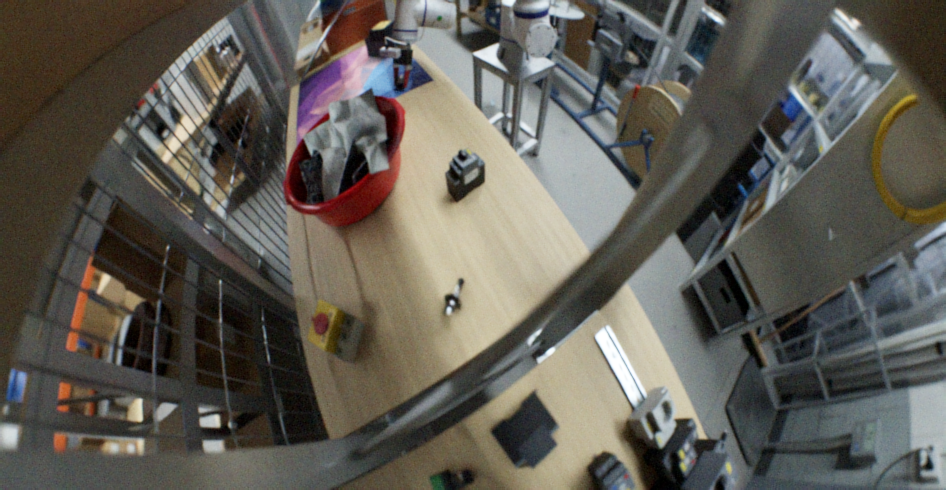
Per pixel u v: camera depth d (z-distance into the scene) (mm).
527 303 557
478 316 547
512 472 377
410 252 604
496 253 602
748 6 57
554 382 438
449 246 609
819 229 392
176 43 146
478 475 375
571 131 1811
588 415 411
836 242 291
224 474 126
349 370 495
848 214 260
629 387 424
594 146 1756
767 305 715
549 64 1121
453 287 571
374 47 986
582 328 475
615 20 1243
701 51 1066
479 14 2236
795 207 481
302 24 1621
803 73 499
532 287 571
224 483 120
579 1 1645
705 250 1431
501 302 559
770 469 670
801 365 707
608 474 315
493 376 800
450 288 570
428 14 682
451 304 520
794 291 553
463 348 522
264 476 179
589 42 1470
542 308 263
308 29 1491
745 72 99
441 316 547
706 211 1163
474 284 574
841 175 259
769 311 707
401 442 702
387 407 470
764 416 859
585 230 1470
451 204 654
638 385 419
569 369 446
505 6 875
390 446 611
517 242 613
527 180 685
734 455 868
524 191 670
